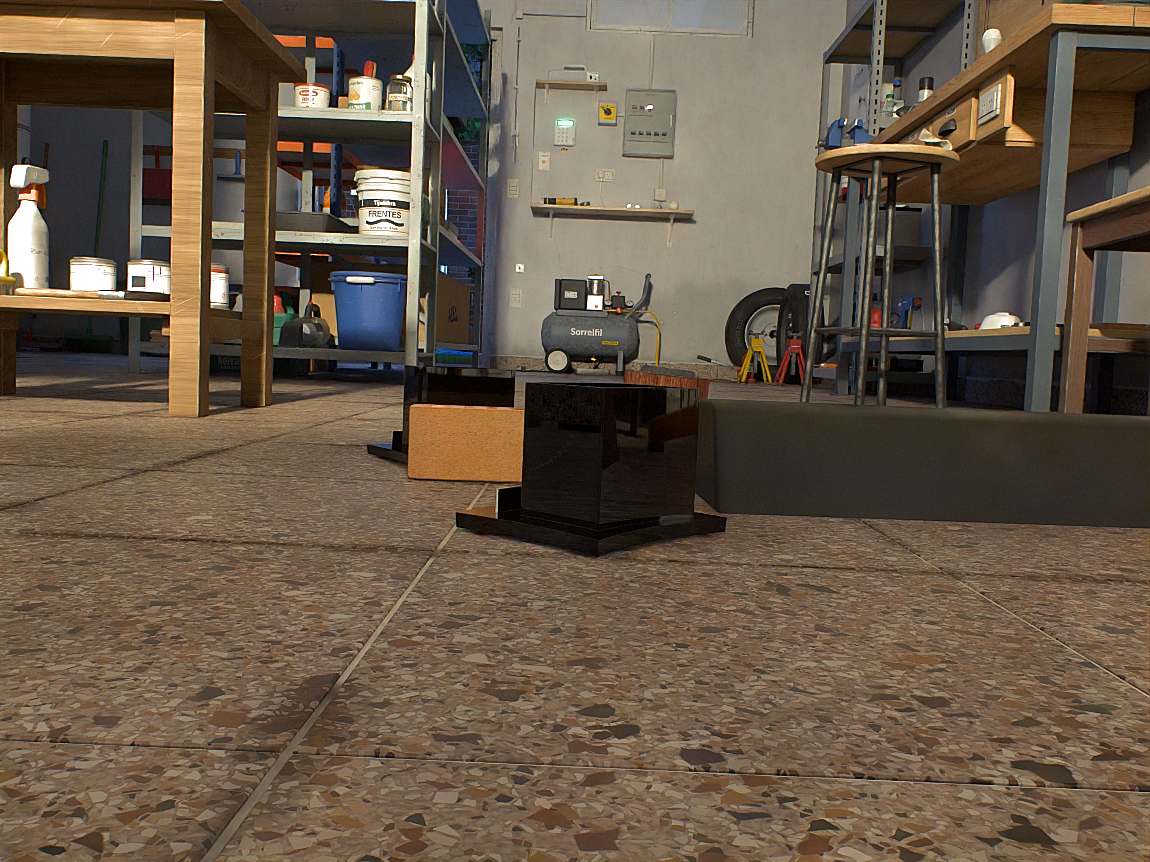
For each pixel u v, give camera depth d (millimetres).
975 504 798
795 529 724
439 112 3489
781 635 442
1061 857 250
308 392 2412
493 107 6249
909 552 653
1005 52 2373
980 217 3830
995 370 3630
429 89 3366
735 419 810
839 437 810
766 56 6056
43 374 2795
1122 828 267
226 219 6155
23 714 314
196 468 923
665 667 389
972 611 500
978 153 2765
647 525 641
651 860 239
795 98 6071
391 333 3282
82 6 1479
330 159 4522
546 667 383
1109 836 262
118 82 1805
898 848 251
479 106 4817
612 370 6177
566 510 633
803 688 371
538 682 365
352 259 4494
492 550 602
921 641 441
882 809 272
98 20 1480
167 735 302
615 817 261
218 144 6125
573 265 6151
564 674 375
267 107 1788
